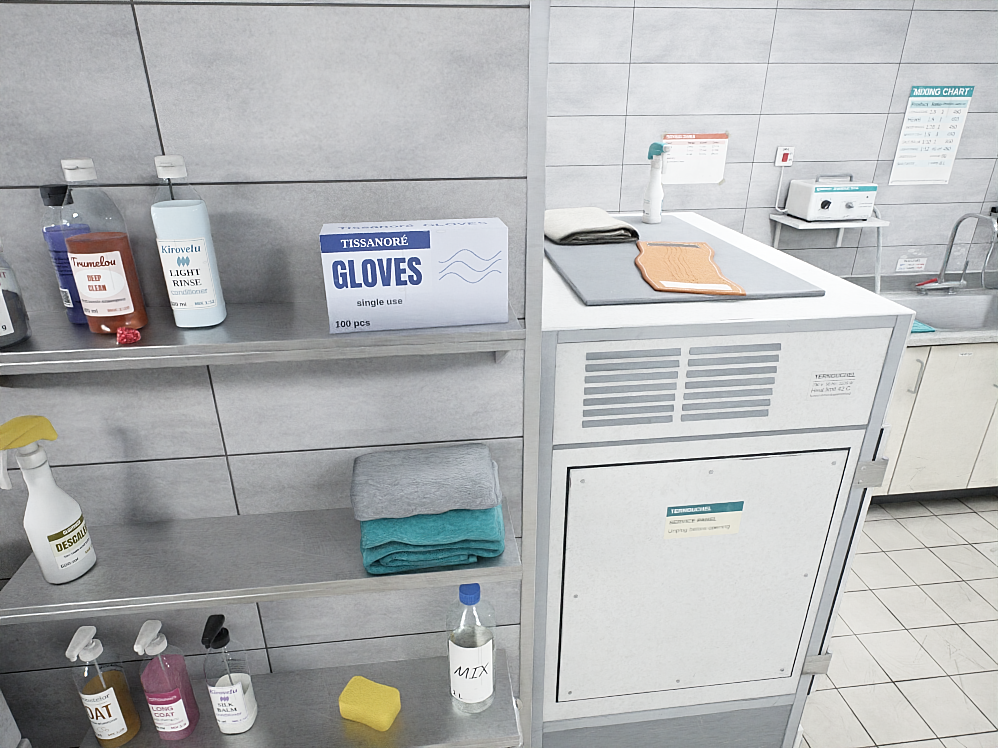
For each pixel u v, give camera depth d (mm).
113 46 737
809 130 2809
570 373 1048
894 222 3036
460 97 803
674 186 2838
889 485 2923
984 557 2713
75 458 940
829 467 1189
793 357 1087
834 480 1203
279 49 758
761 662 1388
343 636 1142
